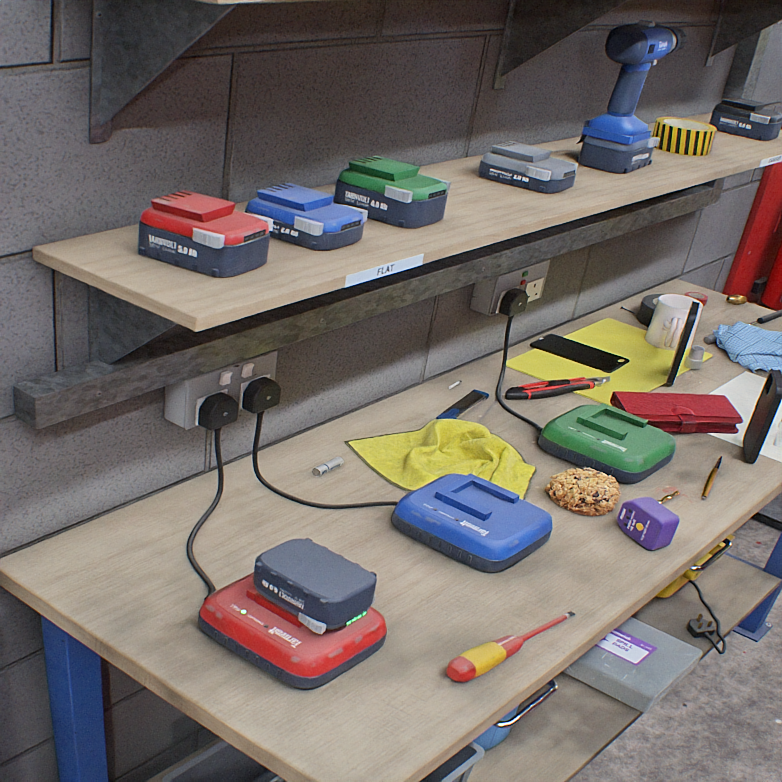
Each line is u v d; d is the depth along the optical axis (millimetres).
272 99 1245
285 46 1215
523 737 1939
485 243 1282
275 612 1175
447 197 1395
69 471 1307
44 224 1096
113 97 1050
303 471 1540
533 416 1762
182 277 1061
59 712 1444
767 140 1948
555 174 1443
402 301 1587
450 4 1389
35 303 1140
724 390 1926
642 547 1453
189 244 1060
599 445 1599
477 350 1917
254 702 1118
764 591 2421
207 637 1203
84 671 1392
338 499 1485
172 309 996
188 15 945
